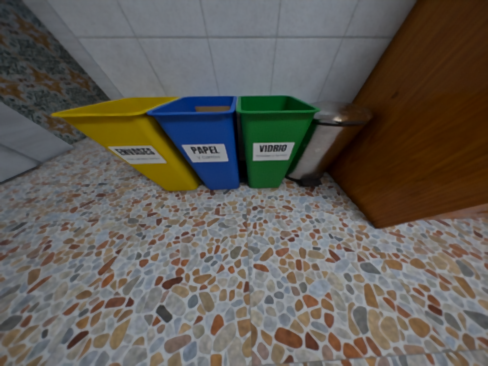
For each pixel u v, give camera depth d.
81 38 0.336
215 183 0.531
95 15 0.306
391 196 0.384
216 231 0.433
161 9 0.303
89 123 0.276
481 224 0.447
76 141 1.015
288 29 0.338
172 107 0.356
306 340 0.256
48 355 0.244
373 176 0.435
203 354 0.244
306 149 0.454
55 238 0.418
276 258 0.369
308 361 0.237
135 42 0.346
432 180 0.297
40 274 0.343
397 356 0.241
